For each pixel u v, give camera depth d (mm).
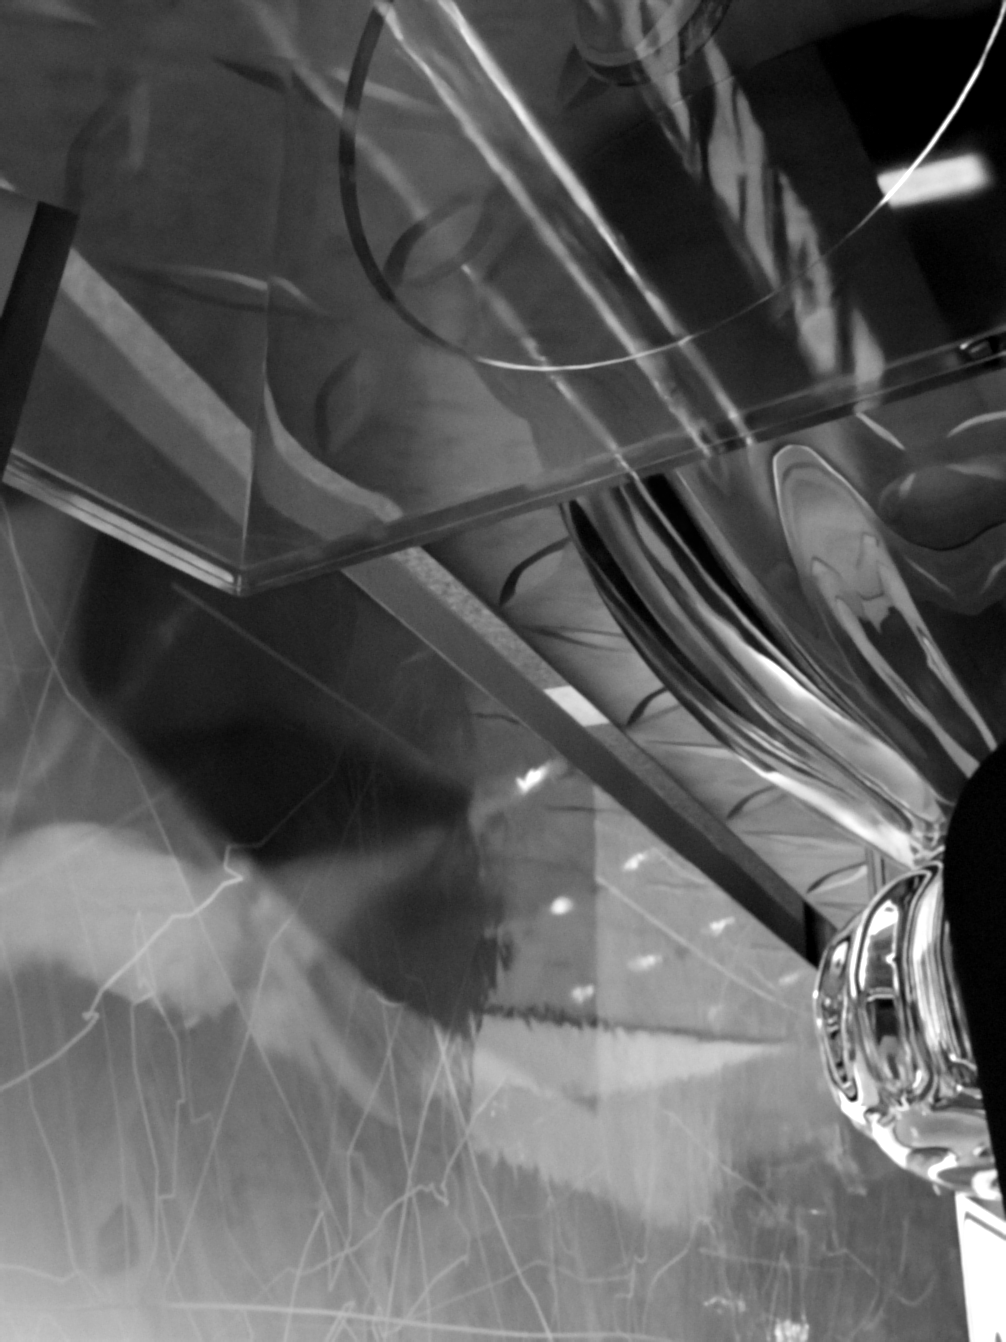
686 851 572
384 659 301
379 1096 268
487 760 329
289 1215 240
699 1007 400
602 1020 350
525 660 1743
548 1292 303
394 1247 262
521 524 305
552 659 352
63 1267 198
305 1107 249
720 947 422
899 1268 499
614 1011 356
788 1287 413
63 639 224
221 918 242
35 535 224
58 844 215
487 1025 305
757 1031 433
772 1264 406
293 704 271
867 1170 492
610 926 364
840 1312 443
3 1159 194
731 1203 391
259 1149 237
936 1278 533
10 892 205
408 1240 266
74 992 211
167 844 234
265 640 268
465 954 304
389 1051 274
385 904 283
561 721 503
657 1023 375
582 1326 312
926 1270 525
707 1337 362
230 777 251
